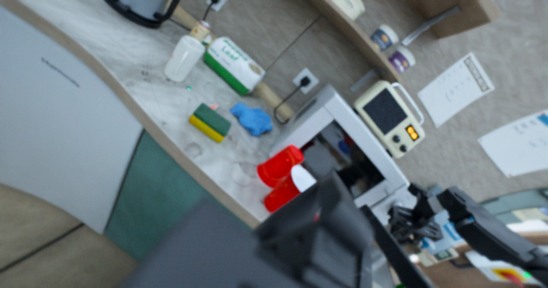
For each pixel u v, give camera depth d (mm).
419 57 687
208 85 600
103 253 711
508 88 656
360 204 563
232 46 666
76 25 335
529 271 223
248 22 776
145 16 508
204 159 387
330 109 473
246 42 814
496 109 690
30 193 662
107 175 506
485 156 774
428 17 596
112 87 336
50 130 481
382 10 649
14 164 587
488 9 449
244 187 420
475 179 828
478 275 1124
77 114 431
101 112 408
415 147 842
